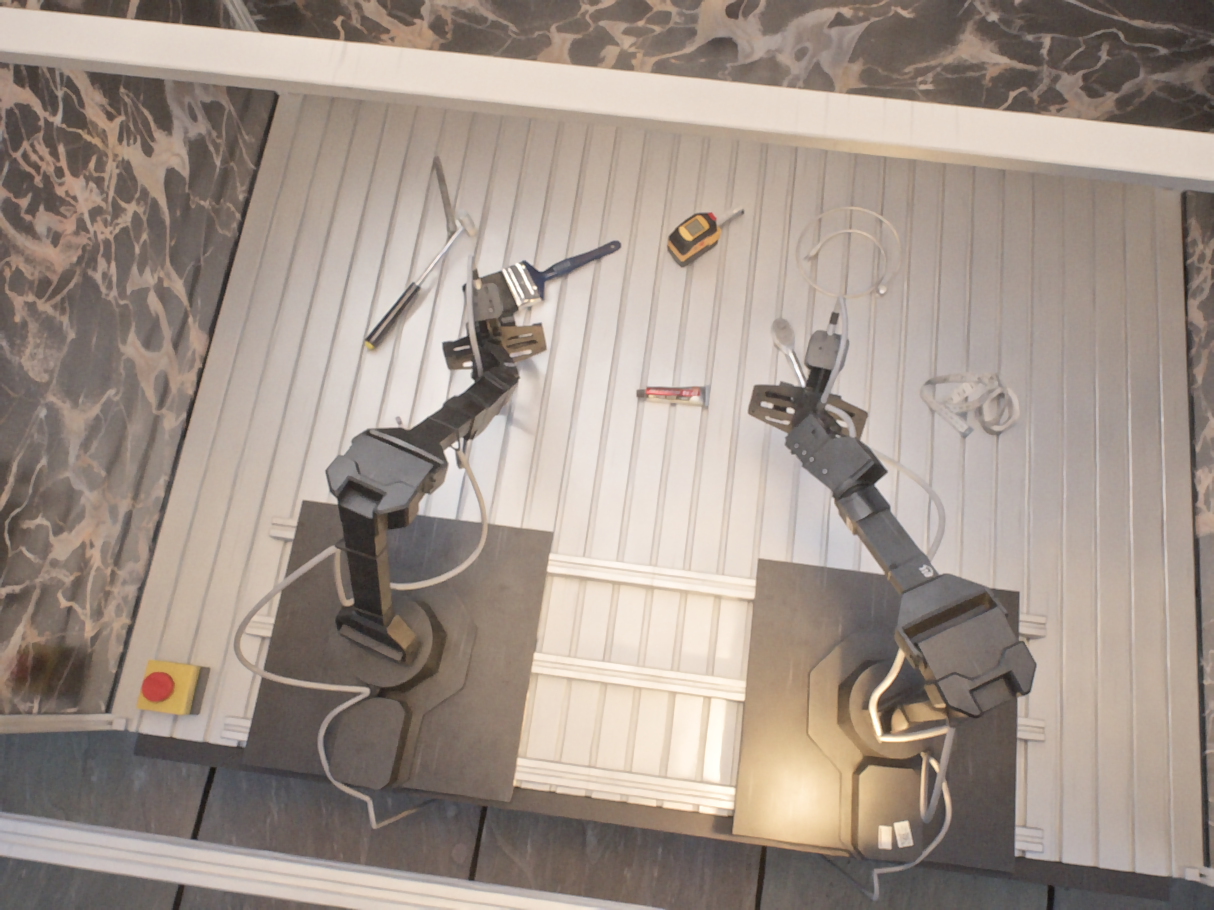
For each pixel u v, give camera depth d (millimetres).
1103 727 1295
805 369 1458
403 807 1983
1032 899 1922
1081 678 1314
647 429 1421
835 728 1255
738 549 1369
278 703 1280
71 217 1108
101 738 2026
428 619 1228
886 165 1544
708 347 1457
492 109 631
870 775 1196
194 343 1424
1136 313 1467
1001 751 1254
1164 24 1212
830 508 1385
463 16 1373
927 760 1164
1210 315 1401
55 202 1077
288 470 1409
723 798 1251
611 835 1962
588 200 1531
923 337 1459
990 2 1216
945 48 1307
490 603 1315
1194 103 1345
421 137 1567
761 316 1471
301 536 1344
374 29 1426
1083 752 1287
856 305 1475
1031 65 1316
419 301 1484
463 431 1105
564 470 1417
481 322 1270
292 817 1979
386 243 1519
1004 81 1355
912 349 1453
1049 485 1391
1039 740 1263
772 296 1480
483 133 1568
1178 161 605
